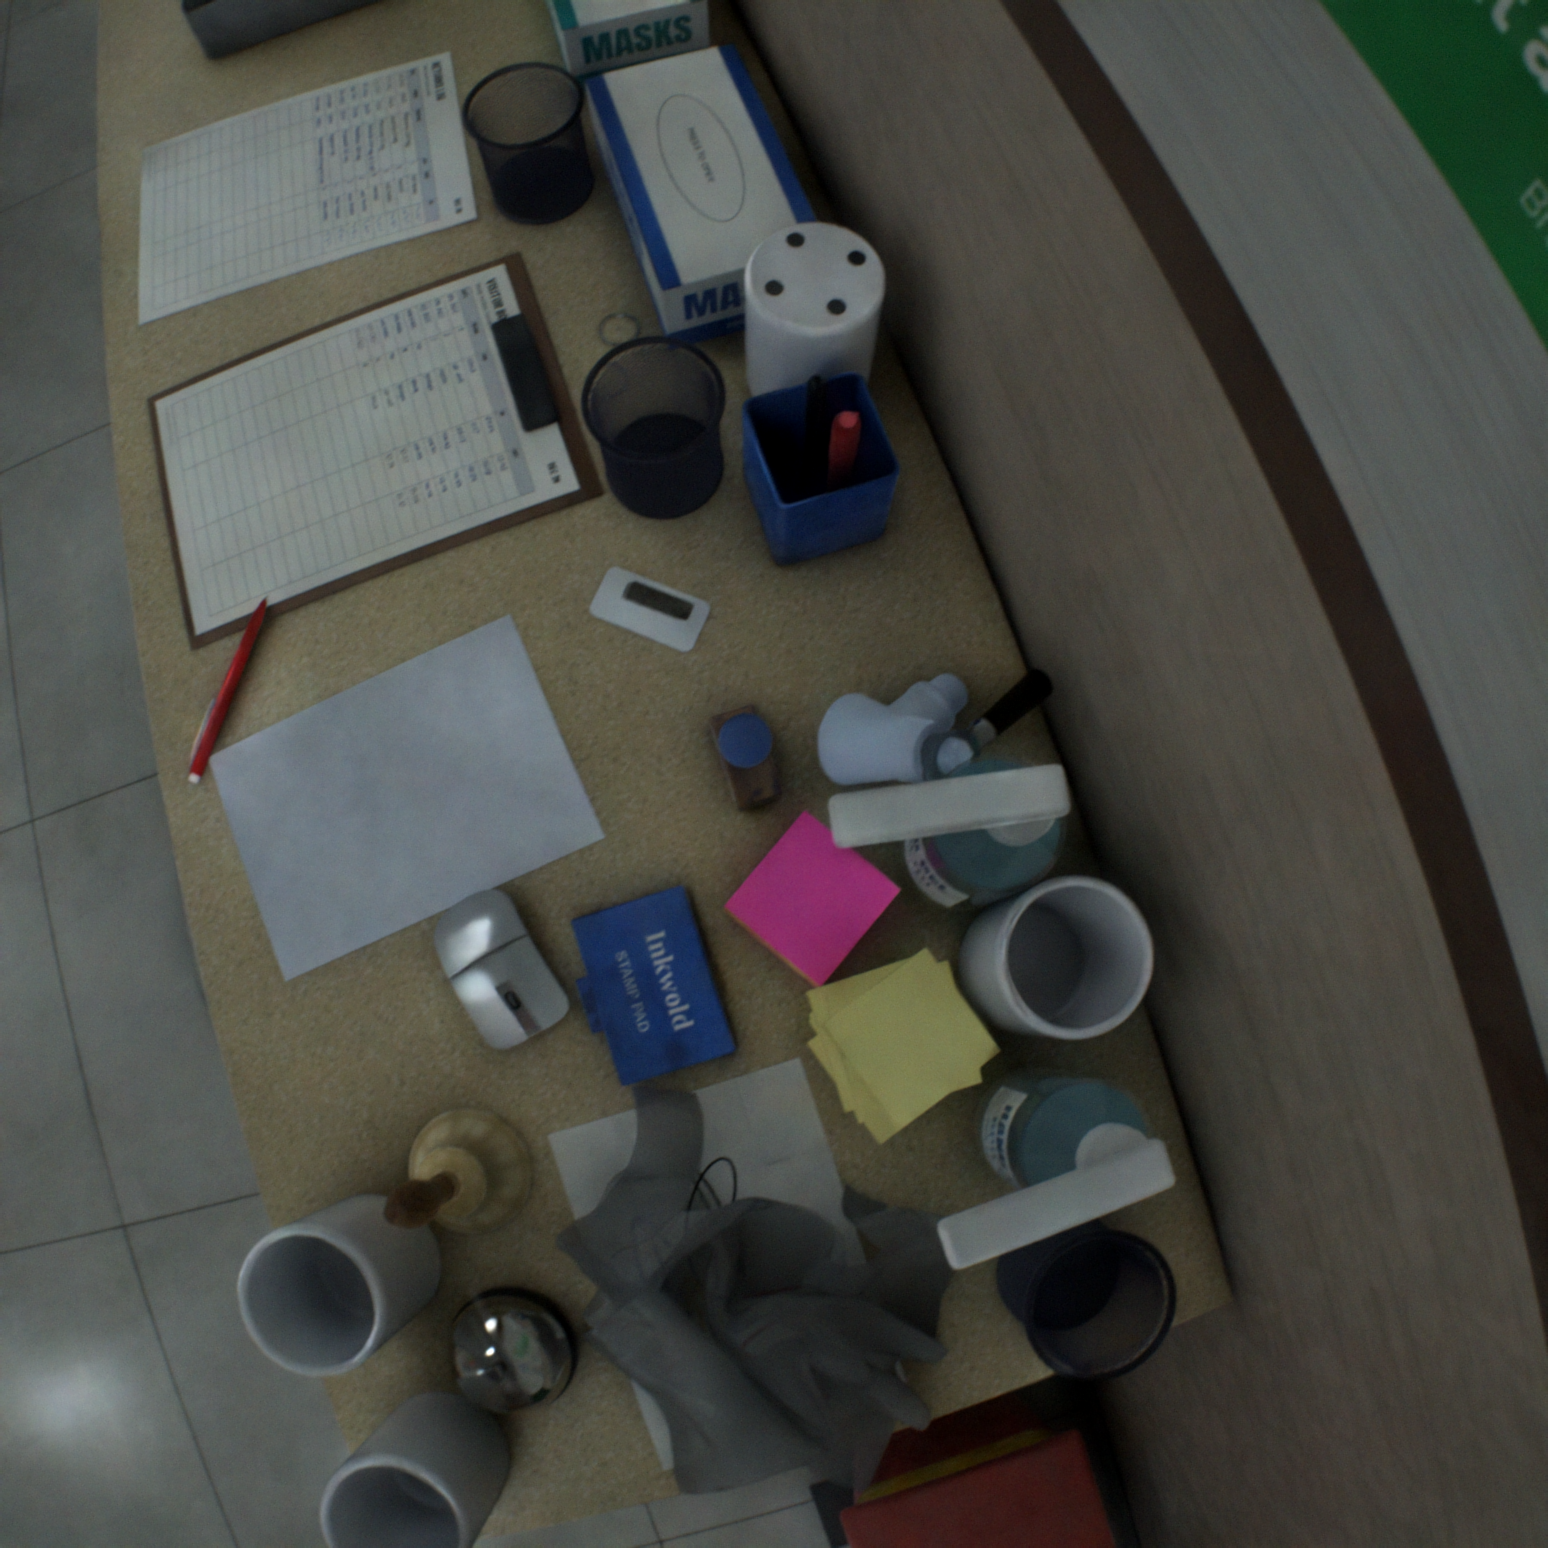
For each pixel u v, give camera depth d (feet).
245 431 2.627
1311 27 0.909
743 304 2.569
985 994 2.151
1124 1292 2.186
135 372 2.686
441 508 2.581
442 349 2.664
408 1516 2.047
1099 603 2.026
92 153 5.696
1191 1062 2.227
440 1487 1.800
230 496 2.594
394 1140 2.326
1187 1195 2.298
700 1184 2.311
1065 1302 2.241
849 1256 2.281
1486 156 0.769
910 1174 2.314
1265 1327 2.134
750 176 2.479
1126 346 1.582
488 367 2.652
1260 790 1.624
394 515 2.578
